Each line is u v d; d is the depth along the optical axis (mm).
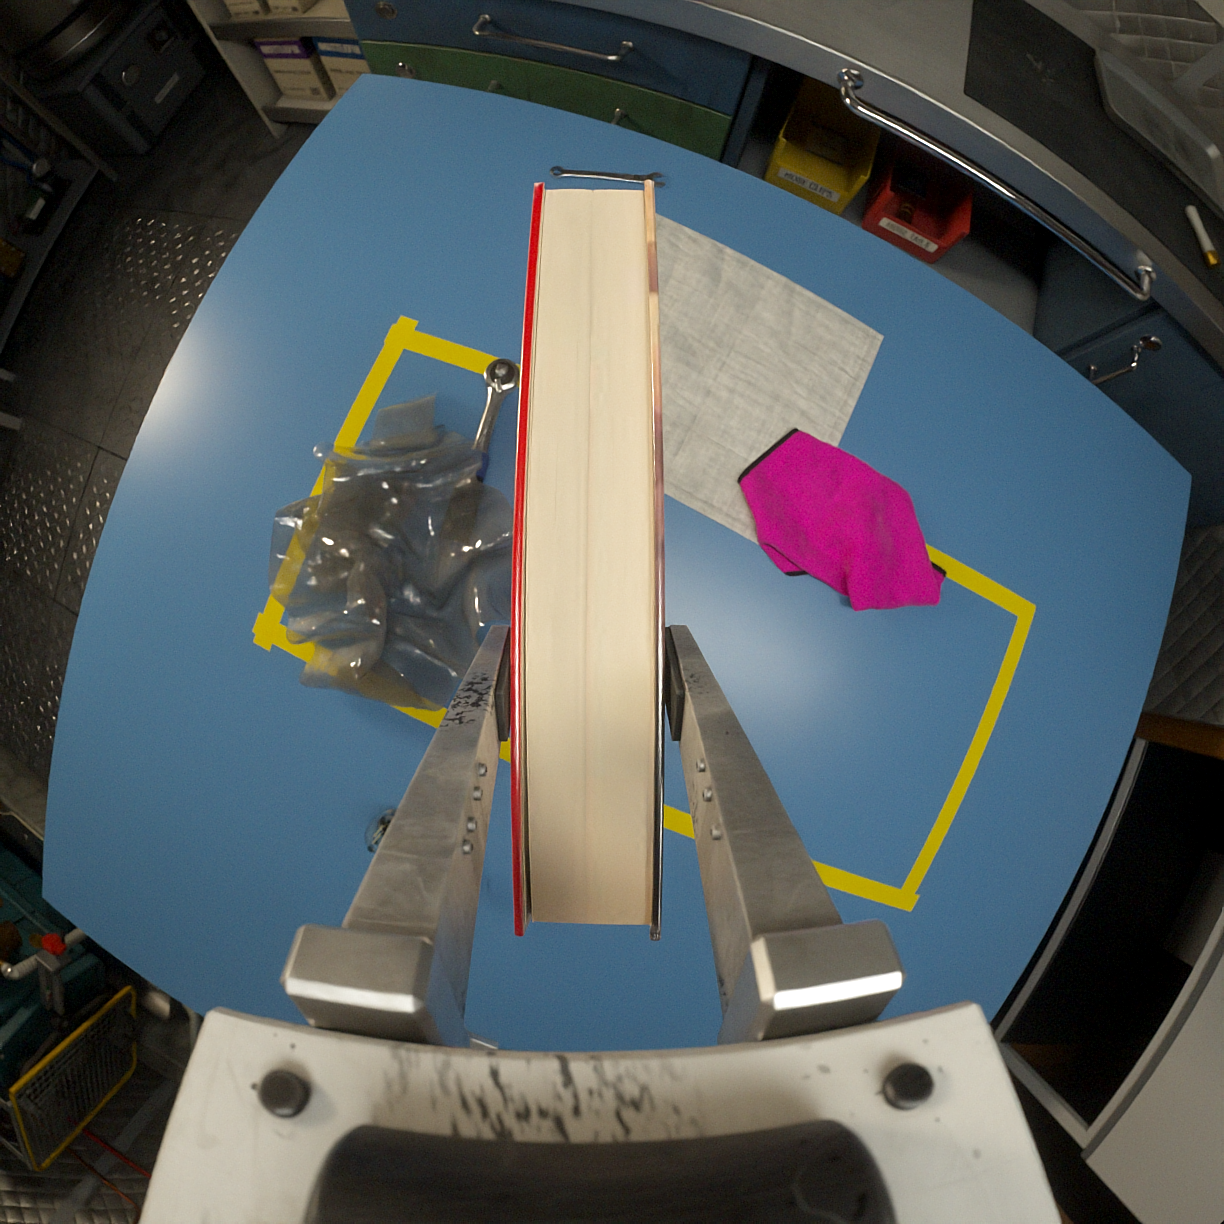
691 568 598
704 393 595
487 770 129
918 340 605
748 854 93
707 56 543
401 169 579
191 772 579
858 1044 56
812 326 599
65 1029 778
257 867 584
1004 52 469
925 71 467
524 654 158
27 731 1276
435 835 96
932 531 607
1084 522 617
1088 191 477
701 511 596
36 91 807
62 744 570
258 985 584
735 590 600
